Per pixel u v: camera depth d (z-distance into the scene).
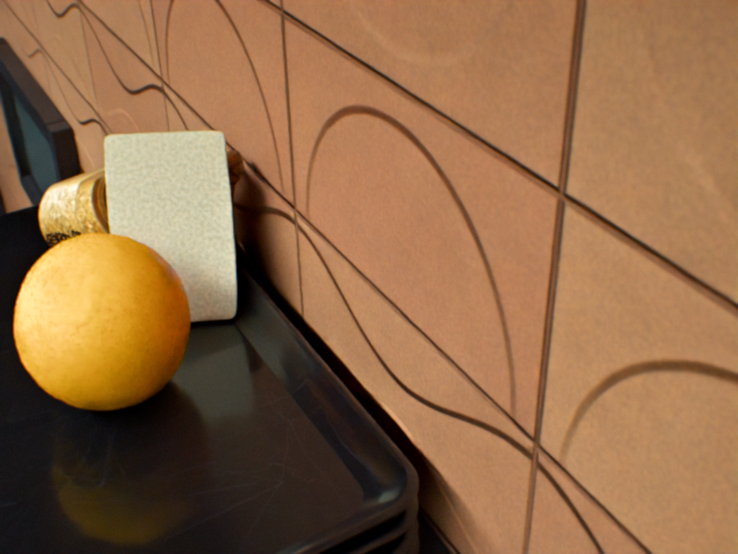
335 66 0.407
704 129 0.239
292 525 0.398
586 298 0.301
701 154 0.242
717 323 0.254
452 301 0.377
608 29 0.258
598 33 0.262
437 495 0.442
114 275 0.412
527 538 0.379
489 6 0.301
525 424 0.355
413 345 0.419
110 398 0.424
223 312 0.512
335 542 0.373
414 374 0.427
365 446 0.427
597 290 0.295
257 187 0.536
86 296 0.406
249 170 0.539
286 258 0.528
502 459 0.378
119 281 0.412
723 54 0.227
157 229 0.497
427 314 0.399
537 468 0.357
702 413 0.269
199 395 0.466
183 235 0.500
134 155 0.487
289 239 0.515
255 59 0.484
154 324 0.419
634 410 0.296
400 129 0.374
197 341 0.501
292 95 0.456
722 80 0.229
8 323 0.516
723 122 0.233
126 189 0.491
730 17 0.222
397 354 0.436
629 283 0.281
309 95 0.439
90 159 0.925
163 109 0.655
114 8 0.691
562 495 0.347
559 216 0.301
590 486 0.329
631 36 0.251
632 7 0.248
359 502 0.408
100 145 0.867
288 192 0.497
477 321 0.364
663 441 0.288
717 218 0.243
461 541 0.434
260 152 0.516
